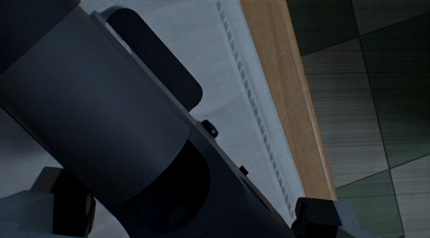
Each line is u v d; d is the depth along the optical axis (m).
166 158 0.138
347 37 1.199
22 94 0.128
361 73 1.224
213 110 0.242
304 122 0.252
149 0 0.226
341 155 1.261
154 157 0.137
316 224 0.156
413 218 1.335
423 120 1.278
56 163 0.236
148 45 0.227
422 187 1.319
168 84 0.232
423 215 1.338
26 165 0.233
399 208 1.321
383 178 1.295
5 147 0.230
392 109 1.258
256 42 0.239
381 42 1.215
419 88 1.258
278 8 0.238
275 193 0.257
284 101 0.248
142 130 0.136
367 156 1.274
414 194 1.320
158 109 0.141
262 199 0.161
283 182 0.256
